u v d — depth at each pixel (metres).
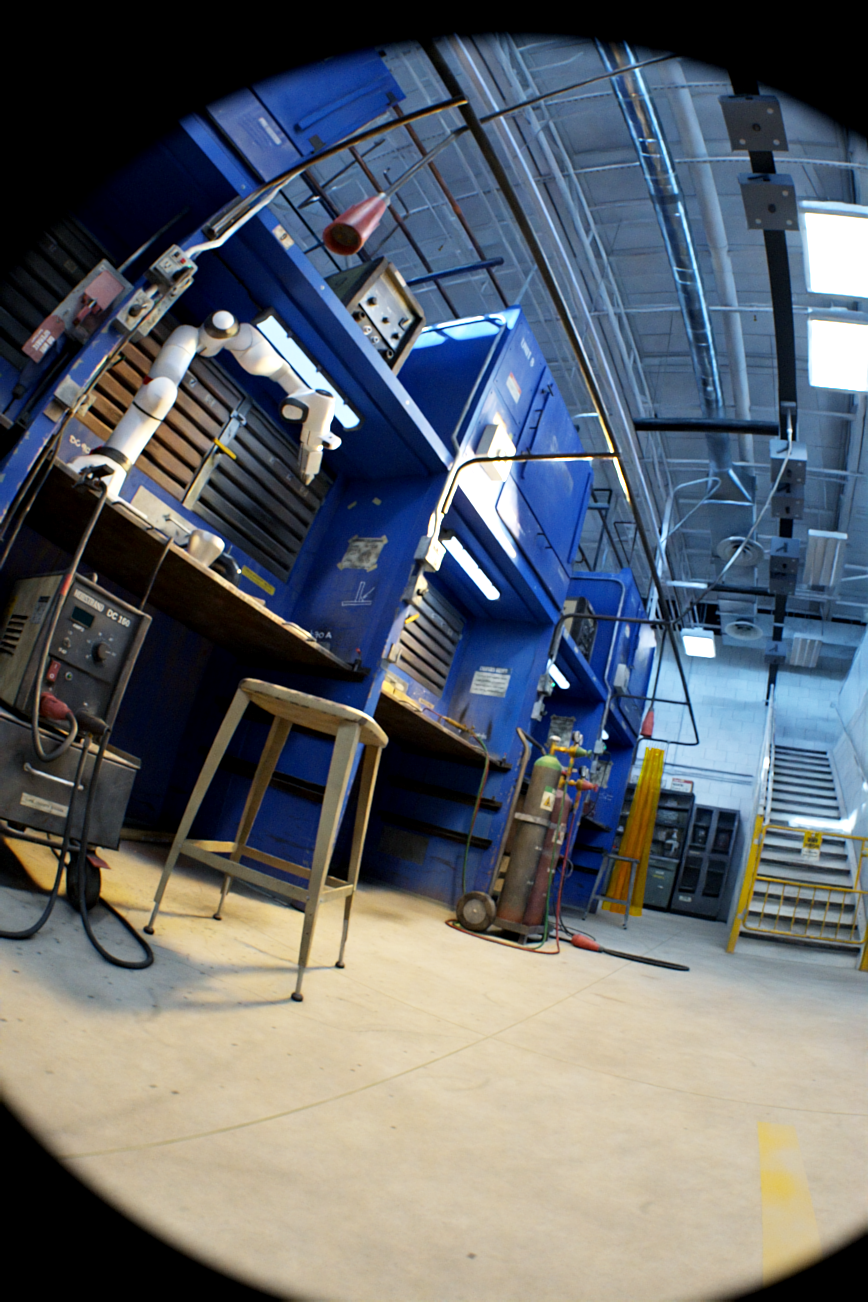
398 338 1.972
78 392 0.868
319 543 2.443
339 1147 0.490
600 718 4.810
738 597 8.157
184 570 1.474
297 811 1.993
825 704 9.638
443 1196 0.439
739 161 2.640
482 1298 0.270
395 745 3.694
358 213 0.720
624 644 5.193
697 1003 1.830
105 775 0.945
